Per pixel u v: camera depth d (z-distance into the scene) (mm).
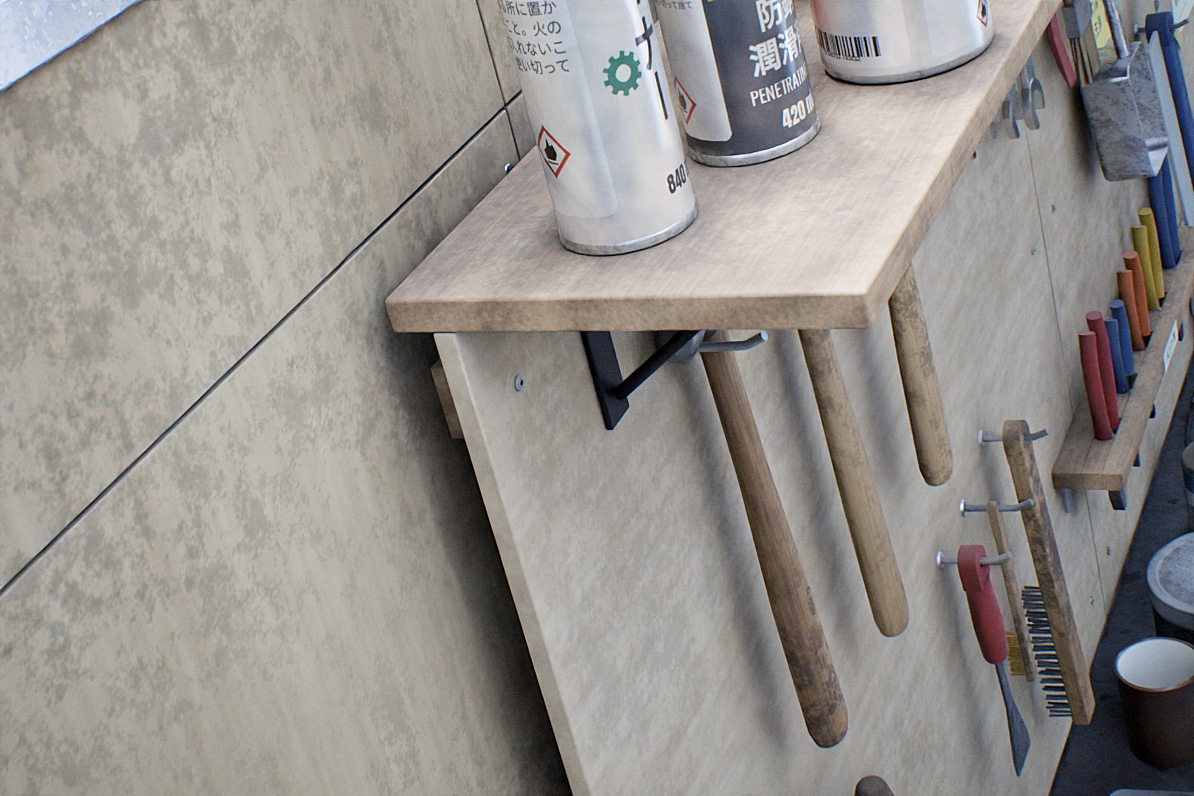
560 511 1024
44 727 760
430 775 993
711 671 1178
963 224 1627
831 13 1031
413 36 999
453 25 1032
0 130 748
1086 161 1982
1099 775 1922
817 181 947
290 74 908
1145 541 2230
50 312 769
